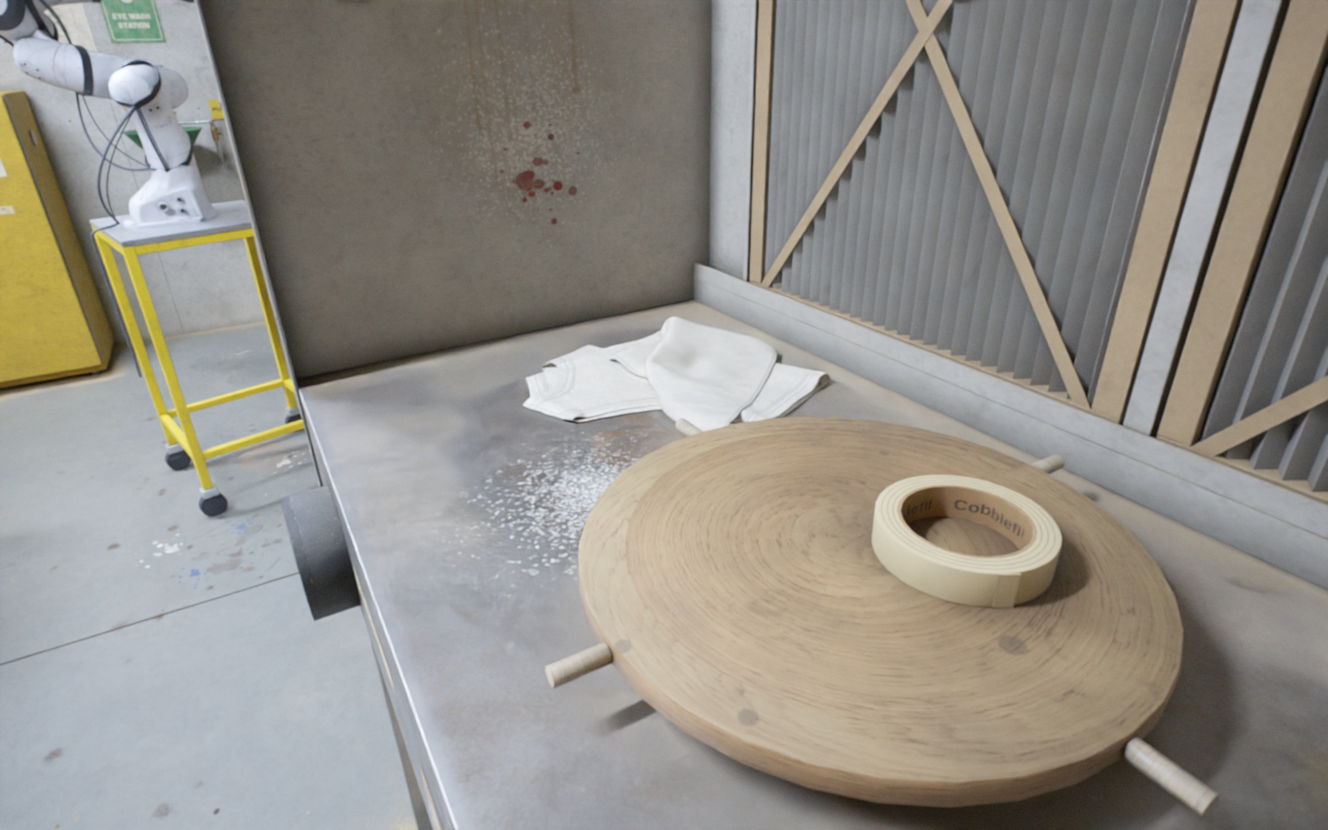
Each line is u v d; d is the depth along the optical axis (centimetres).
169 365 196.7
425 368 88.6
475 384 83.9
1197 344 53.1
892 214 75.8
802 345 91.0
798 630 40.5
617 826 35.4
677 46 94.8
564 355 89.1
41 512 220.8
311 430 77.9
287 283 82.2
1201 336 52.8
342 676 159.1
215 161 345.6
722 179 101.8
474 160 87.4
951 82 65.4
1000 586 41.0
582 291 100.9
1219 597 49.0
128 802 133.0
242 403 288.5
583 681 43.7
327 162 79.8
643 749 39.3
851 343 83.4
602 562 46.3
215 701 153.7
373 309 87.9
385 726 146.9
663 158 99.6
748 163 92.4
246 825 128.5
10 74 300.3
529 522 58.8
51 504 224.8
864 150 77.4
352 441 72.0
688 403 73.6
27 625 176.0
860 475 55.0
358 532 58.1
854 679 37.2
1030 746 33.4
